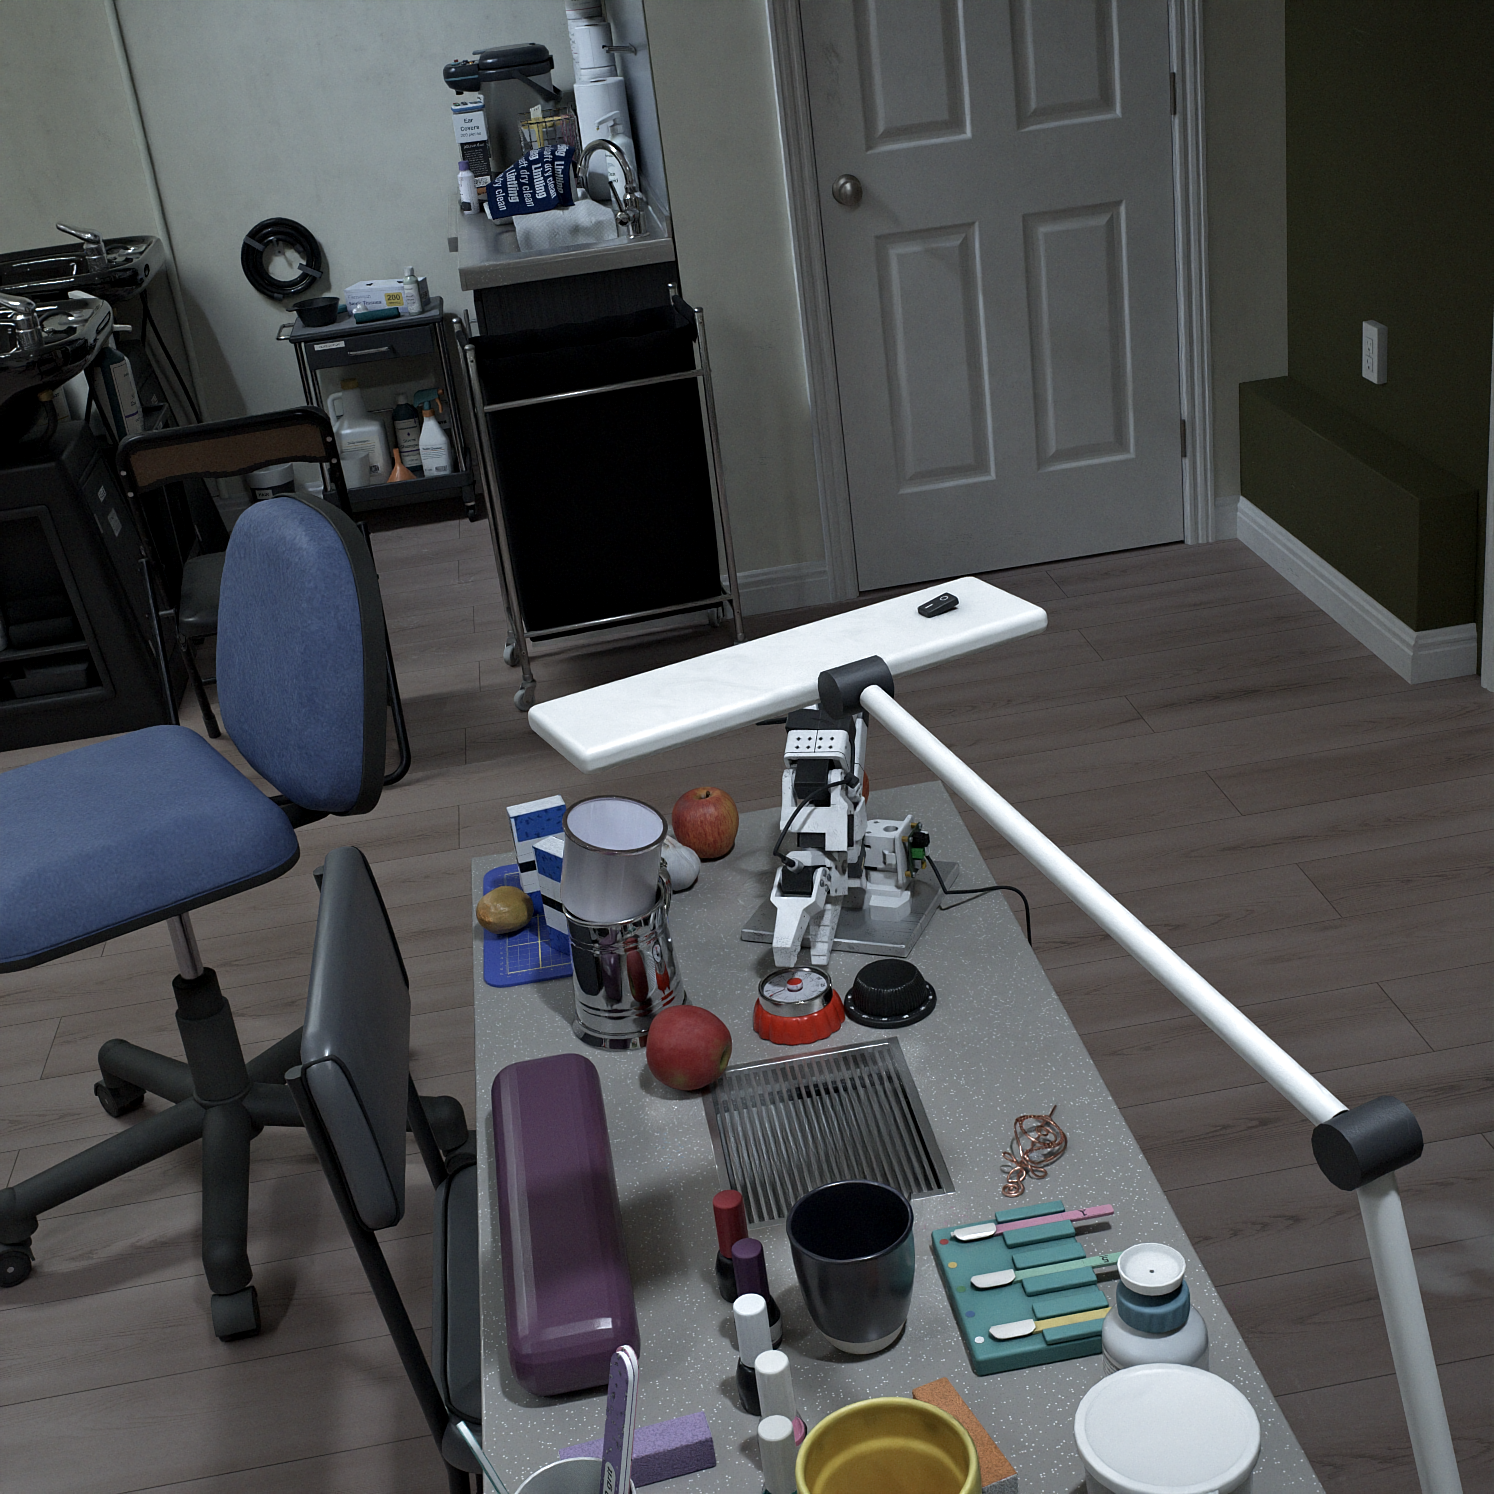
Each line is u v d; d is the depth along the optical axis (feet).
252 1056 10.634
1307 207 14.724
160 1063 9.744
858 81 14.345
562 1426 4.310
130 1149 9.142
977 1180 4.914
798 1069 5.448
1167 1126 9.151
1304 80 14.402
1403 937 10.374
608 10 17.564
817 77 14.295
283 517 8.642
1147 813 11.956
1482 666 12.960
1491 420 12.286
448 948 11.454
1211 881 11.131
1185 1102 9.301
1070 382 15.444
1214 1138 9.030
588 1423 4.309
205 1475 7.838
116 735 15.028
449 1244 6.520
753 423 15.216
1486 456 12.557
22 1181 9.824
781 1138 5.374
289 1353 8.438
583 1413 4.339
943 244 14.897
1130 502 15.895
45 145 17.995
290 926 11.922
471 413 14.608
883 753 13.155
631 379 13.916
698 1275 4.712
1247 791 12.062
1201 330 15.361
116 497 15.534
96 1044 10.937
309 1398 8.169
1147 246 15.103
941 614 3.895
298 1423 8.043
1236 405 15.686
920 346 15.173
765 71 14.222
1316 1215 8.470
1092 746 12.881
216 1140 9.045
